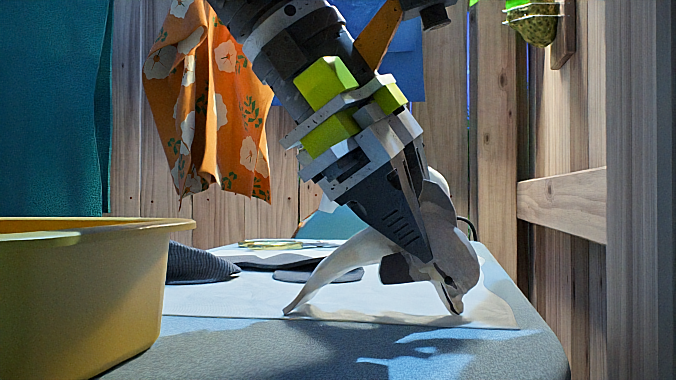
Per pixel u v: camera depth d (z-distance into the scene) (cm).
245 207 175.6
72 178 168.4
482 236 156.8
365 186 34.6
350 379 26.1
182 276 55.2
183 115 133.7
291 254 65.9
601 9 88.2
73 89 167.3
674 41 24.6
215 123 134.8
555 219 102.0
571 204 89.1
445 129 167.7
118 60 181.6
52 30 170.1
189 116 133.9
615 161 31.1
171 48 143.4
